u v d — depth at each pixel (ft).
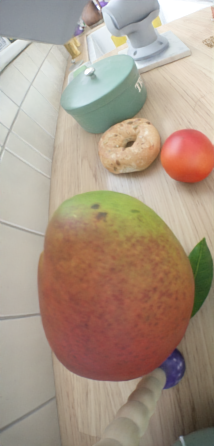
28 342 0.377
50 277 0.234
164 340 0.186
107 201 0.302
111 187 0.731
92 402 0.272
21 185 0.727
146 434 0.174
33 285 0.533
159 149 0.684
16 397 0.227
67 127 1.185
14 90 0.932
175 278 0.231
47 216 0.795
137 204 0.319
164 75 0.986
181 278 0.238
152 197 0.617
